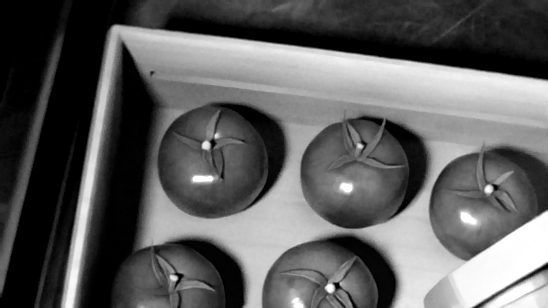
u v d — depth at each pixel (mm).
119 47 617
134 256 613
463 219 644
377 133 650
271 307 619
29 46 583
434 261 681
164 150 639
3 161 557
